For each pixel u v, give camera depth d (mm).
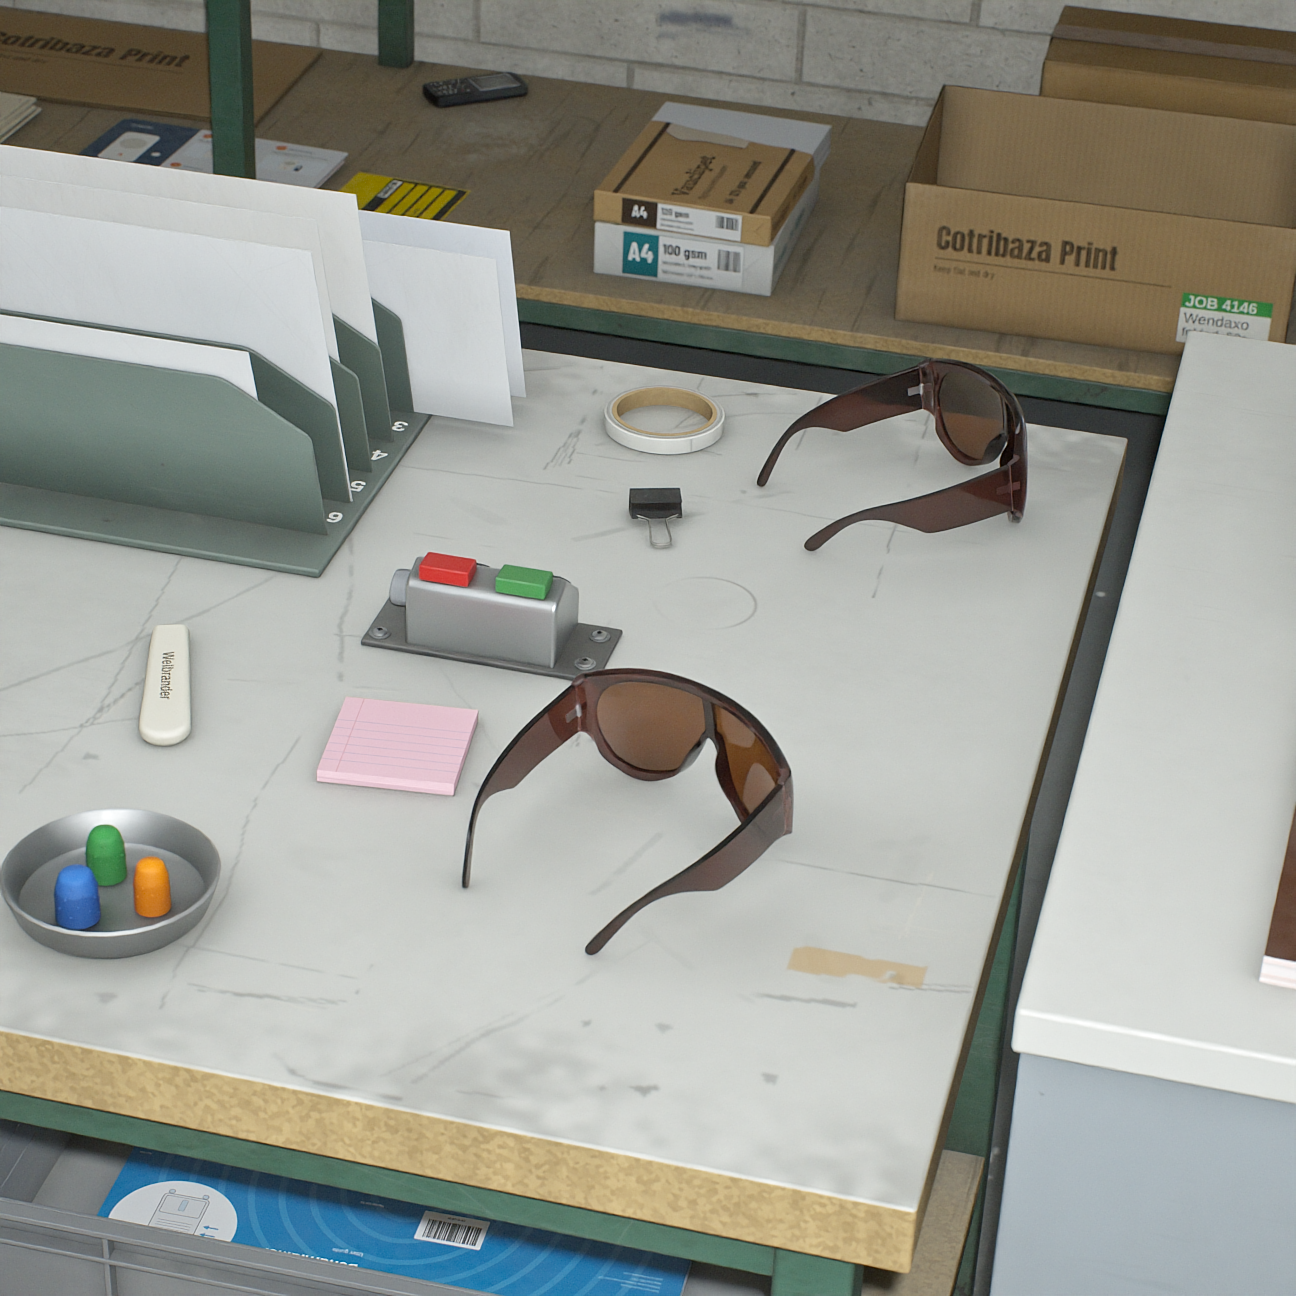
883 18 4117
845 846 1683
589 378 2146
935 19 4098
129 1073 1519
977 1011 1607
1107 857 1509
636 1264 2211
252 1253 2062
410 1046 1525
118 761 1727
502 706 1789
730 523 1980
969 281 3540
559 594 1803
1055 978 1426
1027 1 4055
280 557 1911
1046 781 3185
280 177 3831
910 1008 1565
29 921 1566
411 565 1921
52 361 1879
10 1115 1600
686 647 1851
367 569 1915
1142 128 3725
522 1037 1535
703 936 1610
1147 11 4021
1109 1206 1459
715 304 3604
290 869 1646
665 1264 2212
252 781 1715
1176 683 1647
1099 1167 1449
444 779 1709
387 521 1966
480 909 1623
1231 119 3696
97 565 1907
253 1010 1545
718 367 3959
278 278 1839
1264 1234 1445
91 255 1864
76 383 1888
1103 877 1495
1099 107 3723
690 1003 1562
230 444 1894
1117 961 1439
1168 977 1430
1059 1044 1409
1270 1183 1429
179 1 4361
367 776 1710
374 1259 2206
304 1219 2238
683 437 2052
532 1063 1518
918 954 1604
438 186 3861
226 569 1908
